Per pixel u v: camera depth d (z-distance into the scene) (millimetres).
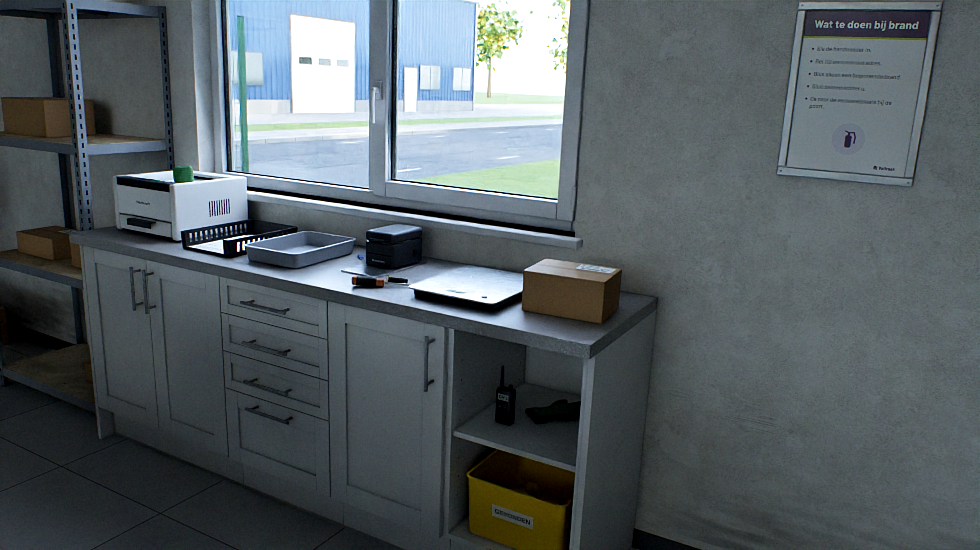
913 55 1903
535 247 2557
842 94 2002
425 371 2173
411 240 2613
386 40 2762
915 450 2092
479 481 2271
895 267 2027
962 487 2050
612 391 2117
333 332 2380
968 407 2005
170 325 2793
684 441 2431
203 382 2764
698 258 2290
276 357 2532
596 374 1973
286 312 2477
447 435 2262
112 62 3447
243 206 3082
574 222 2561
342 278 2426
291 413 2551
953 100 1884
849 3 1944
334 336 2381
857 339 2111
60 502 2692
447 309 2144
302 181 3153
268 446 2656
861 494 2189
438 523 2323
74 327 4032
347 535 2589
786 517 2313
